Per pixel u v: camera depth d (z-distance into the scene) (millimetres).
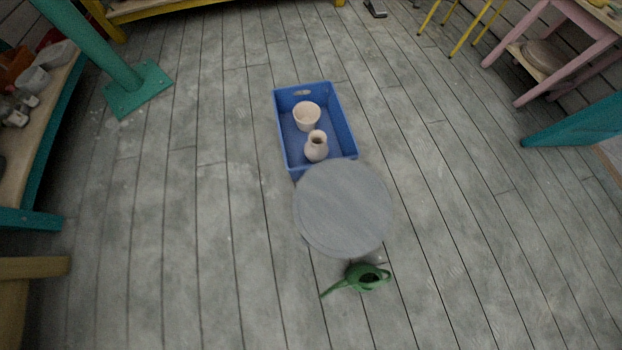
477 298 617
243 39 1183
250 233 705
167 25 1264
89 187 765
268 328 584
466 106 969
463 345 560
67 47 823
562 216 732
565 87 875
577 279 628
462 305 609
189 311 596
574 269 643
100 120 915
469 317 594
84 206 730
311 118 903
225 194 764
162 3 1050
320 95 868
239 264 661
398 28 1243
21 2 892
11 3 839
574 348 535
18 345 416
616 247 671
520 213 739
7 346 396
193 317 590
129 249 670
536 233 705
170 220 718
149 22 1284
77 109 949
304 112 879
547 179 803
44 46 1011
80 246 664
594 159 851
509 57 1159
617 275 626
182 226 710
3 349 388
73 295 592
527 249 680
